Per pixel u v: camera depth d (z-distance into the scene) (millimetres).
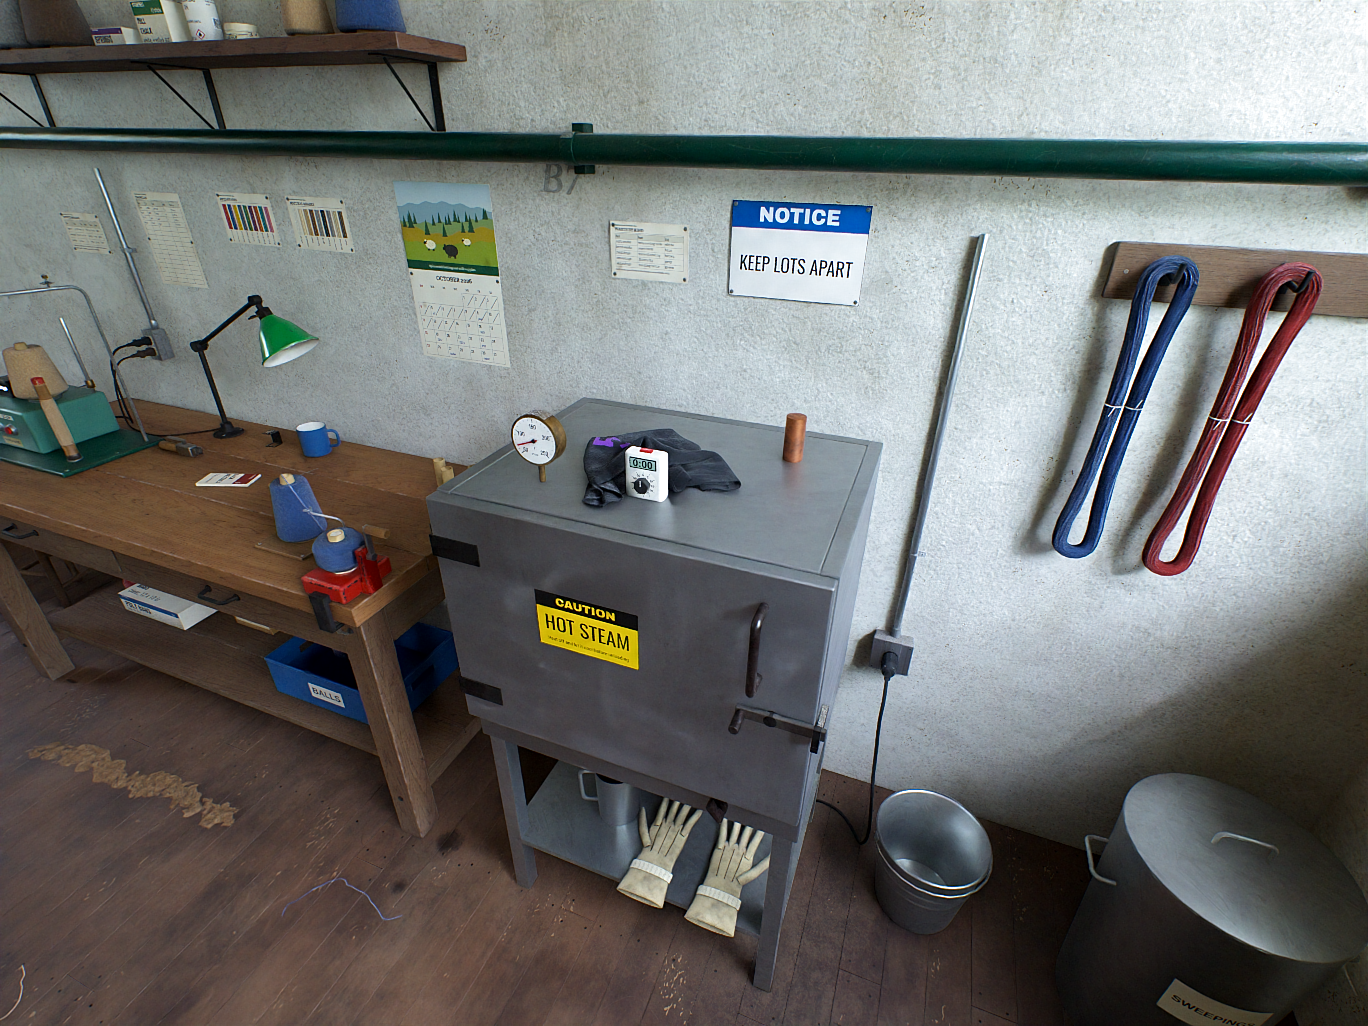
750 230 1439
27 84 2026
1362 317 1122
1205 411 1285
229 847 1845
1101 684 1627
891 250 1359
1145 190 1167
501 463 1265
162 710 2282
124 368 2504
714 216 1457
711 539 1032
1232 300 1175
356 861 1815
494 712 1364
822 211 1369
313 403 2207
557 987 1551
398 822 1922
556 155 1427
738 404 1642
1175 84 1091
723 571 979
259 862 1808
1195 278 1142
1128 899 1292
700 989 1552
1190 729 1595
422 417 2054
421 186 1685
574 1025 1485
